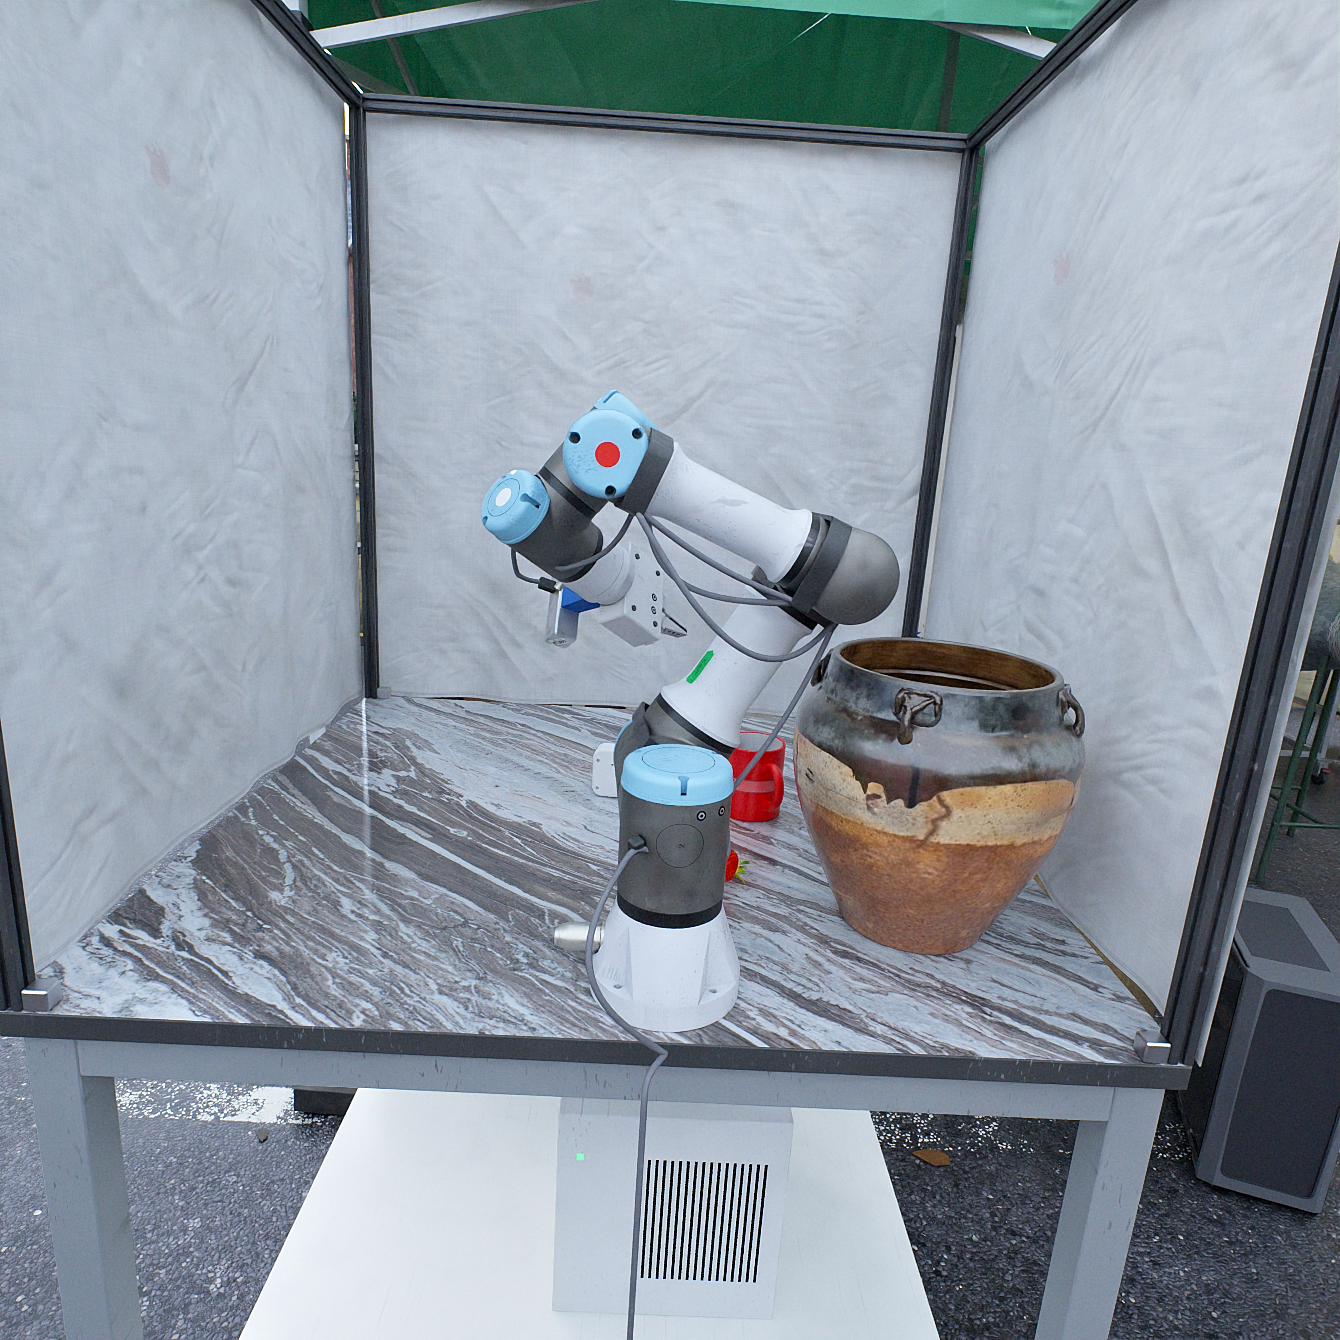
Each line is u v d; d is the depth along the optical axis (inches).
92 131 29.42
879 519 57.87
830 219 53.24
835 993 29.87
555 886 35.89
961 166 52.01
